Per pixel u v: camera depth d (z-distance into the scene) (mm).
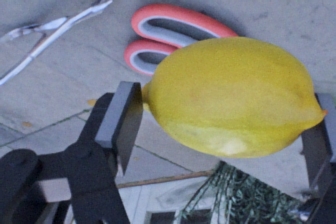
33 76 1291
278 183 466
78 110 1477
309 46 231
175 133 127
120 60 277
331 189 92
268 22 218
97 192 90
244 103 106
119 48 264
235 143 114
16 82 1347
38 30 247
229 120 109
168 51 241
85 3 226
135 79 297
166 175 2027
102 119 125
